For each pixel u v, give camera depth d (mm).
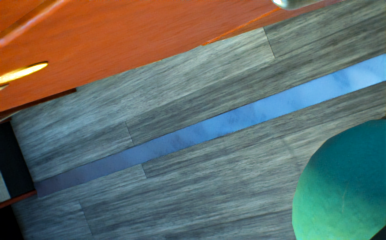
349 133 84
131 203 2256
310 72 1684
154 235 2222
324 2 1105
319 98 1685
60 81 798
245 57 1802
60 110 2377
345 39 1600
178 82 1980
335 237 79
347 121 1652
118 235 2344
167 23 666
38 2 390
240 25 954
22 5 383
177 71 1972
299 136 1754
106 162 2283
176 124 2029
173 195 2115
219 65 1866
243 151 1888
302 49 1683
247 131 1861
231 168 1932
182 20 686
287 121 1767
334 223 79
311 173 84
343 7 1583
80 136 2341
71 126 2360
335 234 79
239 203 1947
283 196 1837
